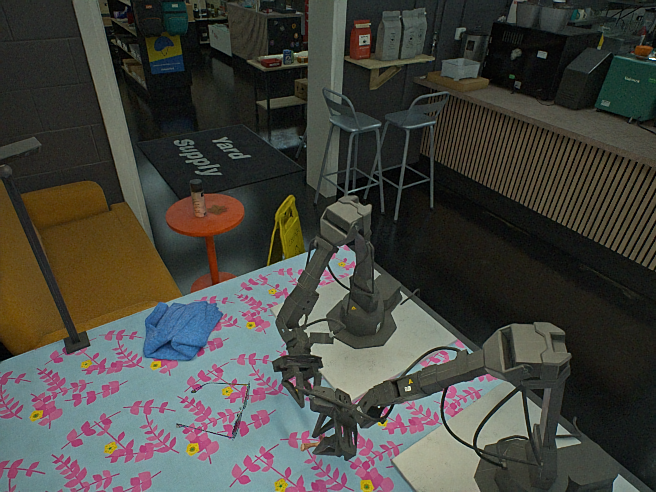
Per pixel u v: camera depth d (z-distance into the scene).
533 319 2.629
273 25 6.142
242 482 0.962
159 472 0.973
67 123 2.413
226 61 7.605
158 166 4.120
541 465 0.821
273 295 1.464
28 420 1.063
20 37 2.120
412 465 0.992
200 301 1.367
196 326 1.275
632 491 0.962
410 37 3.101
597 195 2.904
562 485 0.885
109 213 2.615
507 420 1.094
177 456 1.004
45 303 1.751
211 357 1.241
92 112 2.455
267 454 1.016
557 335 0.738
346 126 3.069
